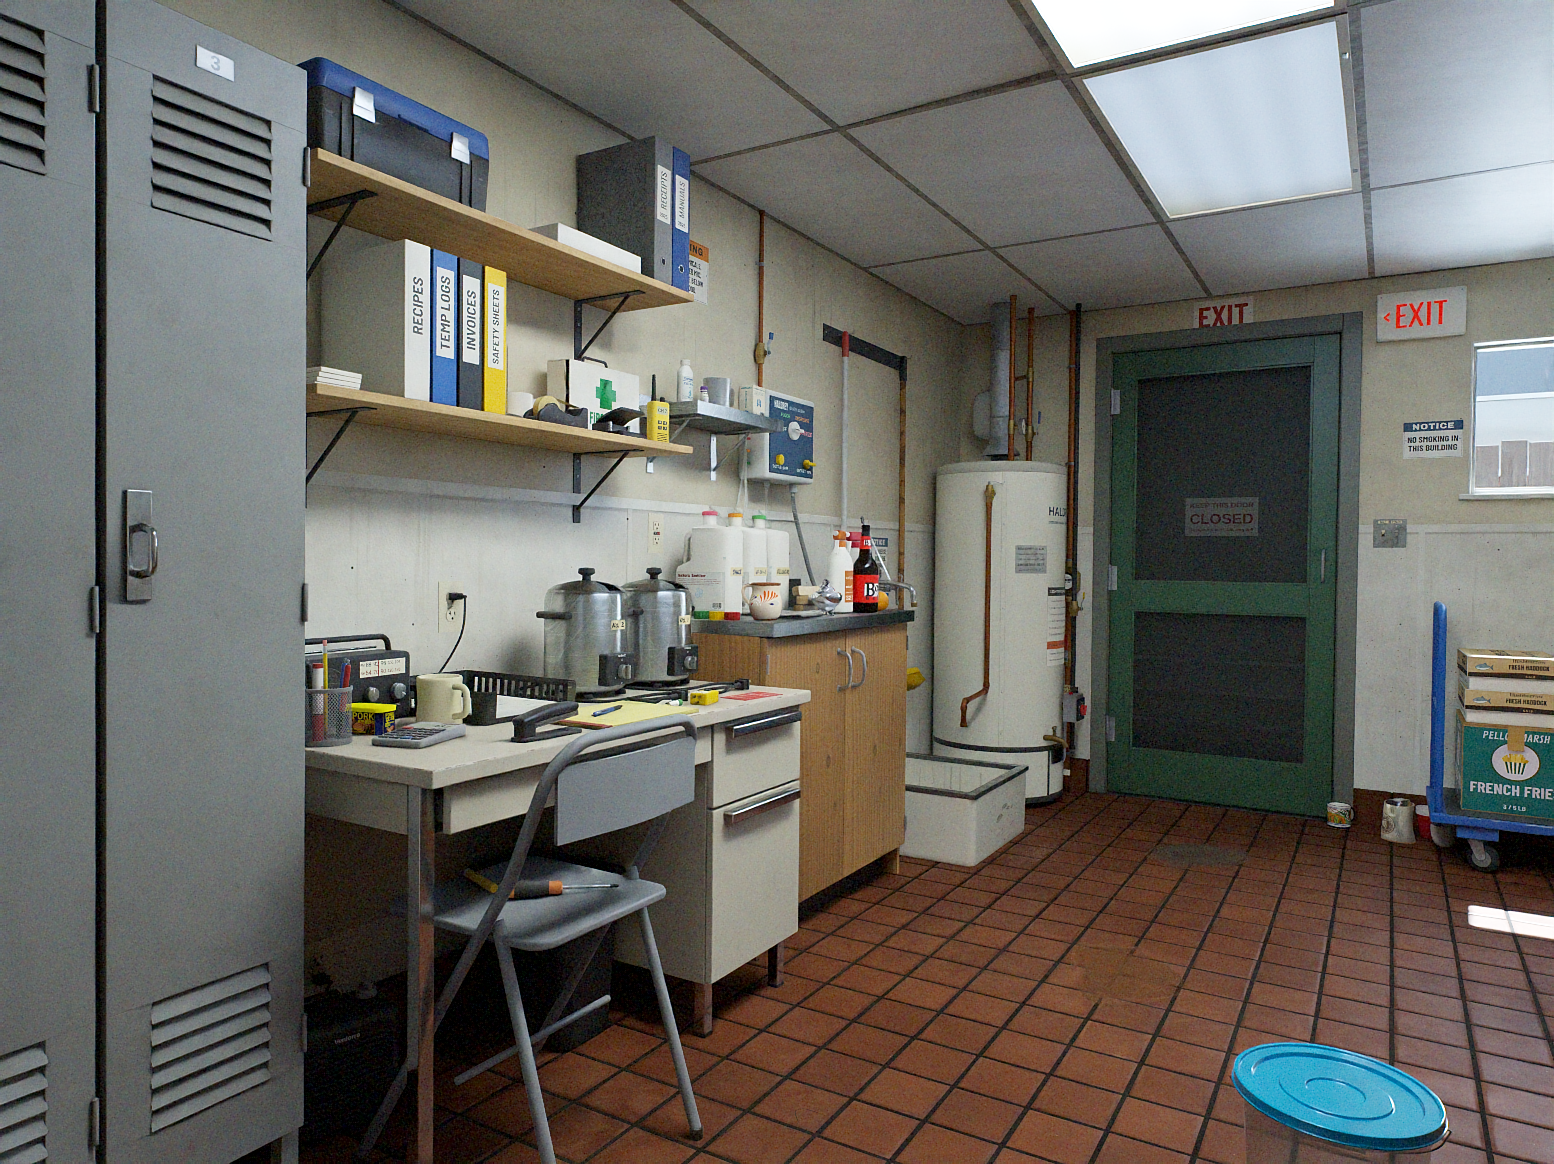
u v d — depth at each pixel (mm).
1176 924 3014
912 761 4283
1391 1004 2481
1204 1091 2059
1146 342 4608
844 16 2200
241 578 1509
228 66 1478
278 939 1570
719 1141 1865
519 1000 1630
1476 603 3989
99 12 1352
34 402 1275
